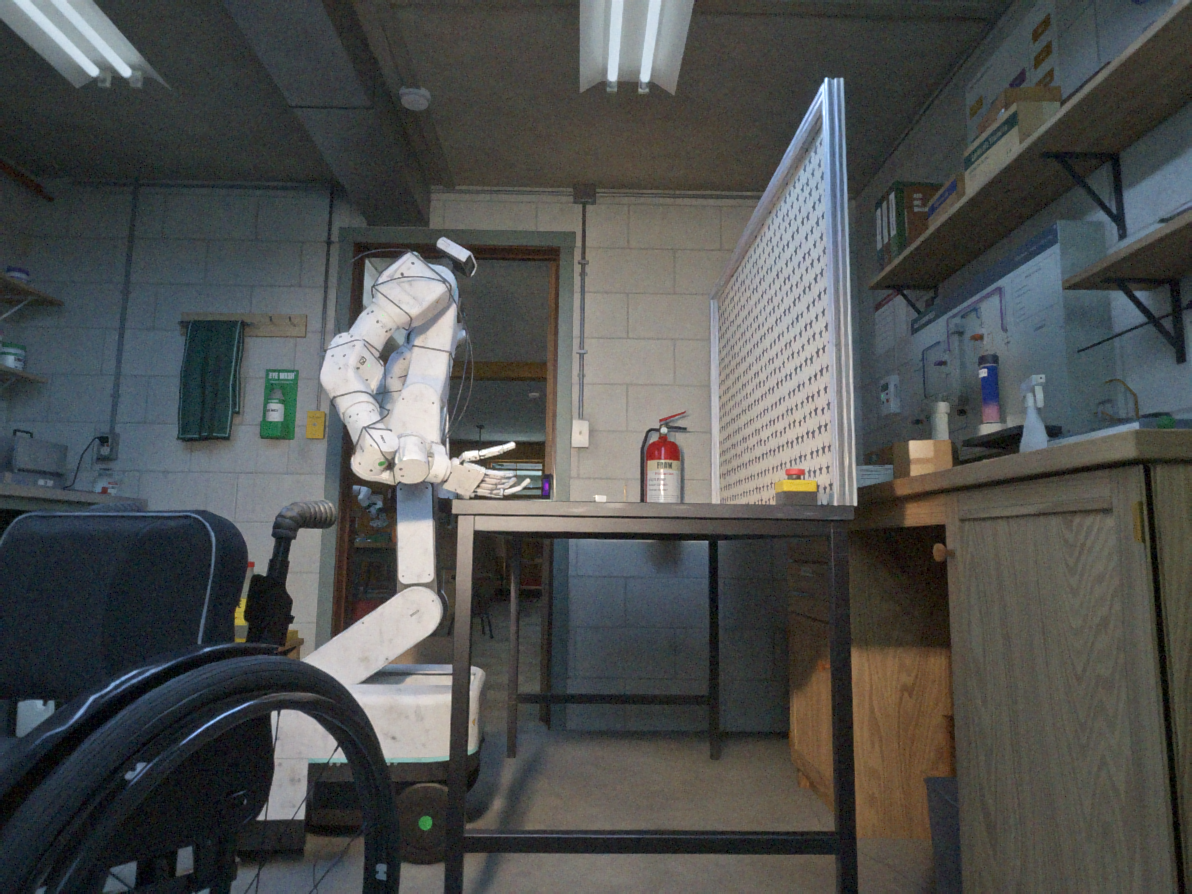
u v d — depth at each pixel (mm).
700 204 3429
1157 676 902
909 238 2426
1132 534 943
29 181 3290
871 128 2908
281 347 3313
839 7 2245
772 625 3187
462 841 1392
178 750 697
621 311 3357
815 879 1739
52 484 2703
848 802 1417
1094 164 1786
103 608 900
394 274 1944
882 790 2007
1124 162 1721
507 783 2408
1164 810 885
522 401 8506
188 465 3239
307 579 3183
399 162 2851
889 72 2567
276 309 3335
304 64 2258
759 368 2263
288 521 991
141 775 666
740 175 3289
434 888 1666
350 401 1770
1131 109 1564
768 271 2176
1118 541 967
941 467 1664
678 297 3370
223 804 856
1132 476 945
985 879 1277
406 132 2984
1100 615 1006
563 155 3142
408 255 1947
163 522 914
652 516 1470
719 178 3318
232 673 795
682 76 2604
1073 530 1064
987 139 1934
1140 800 922
